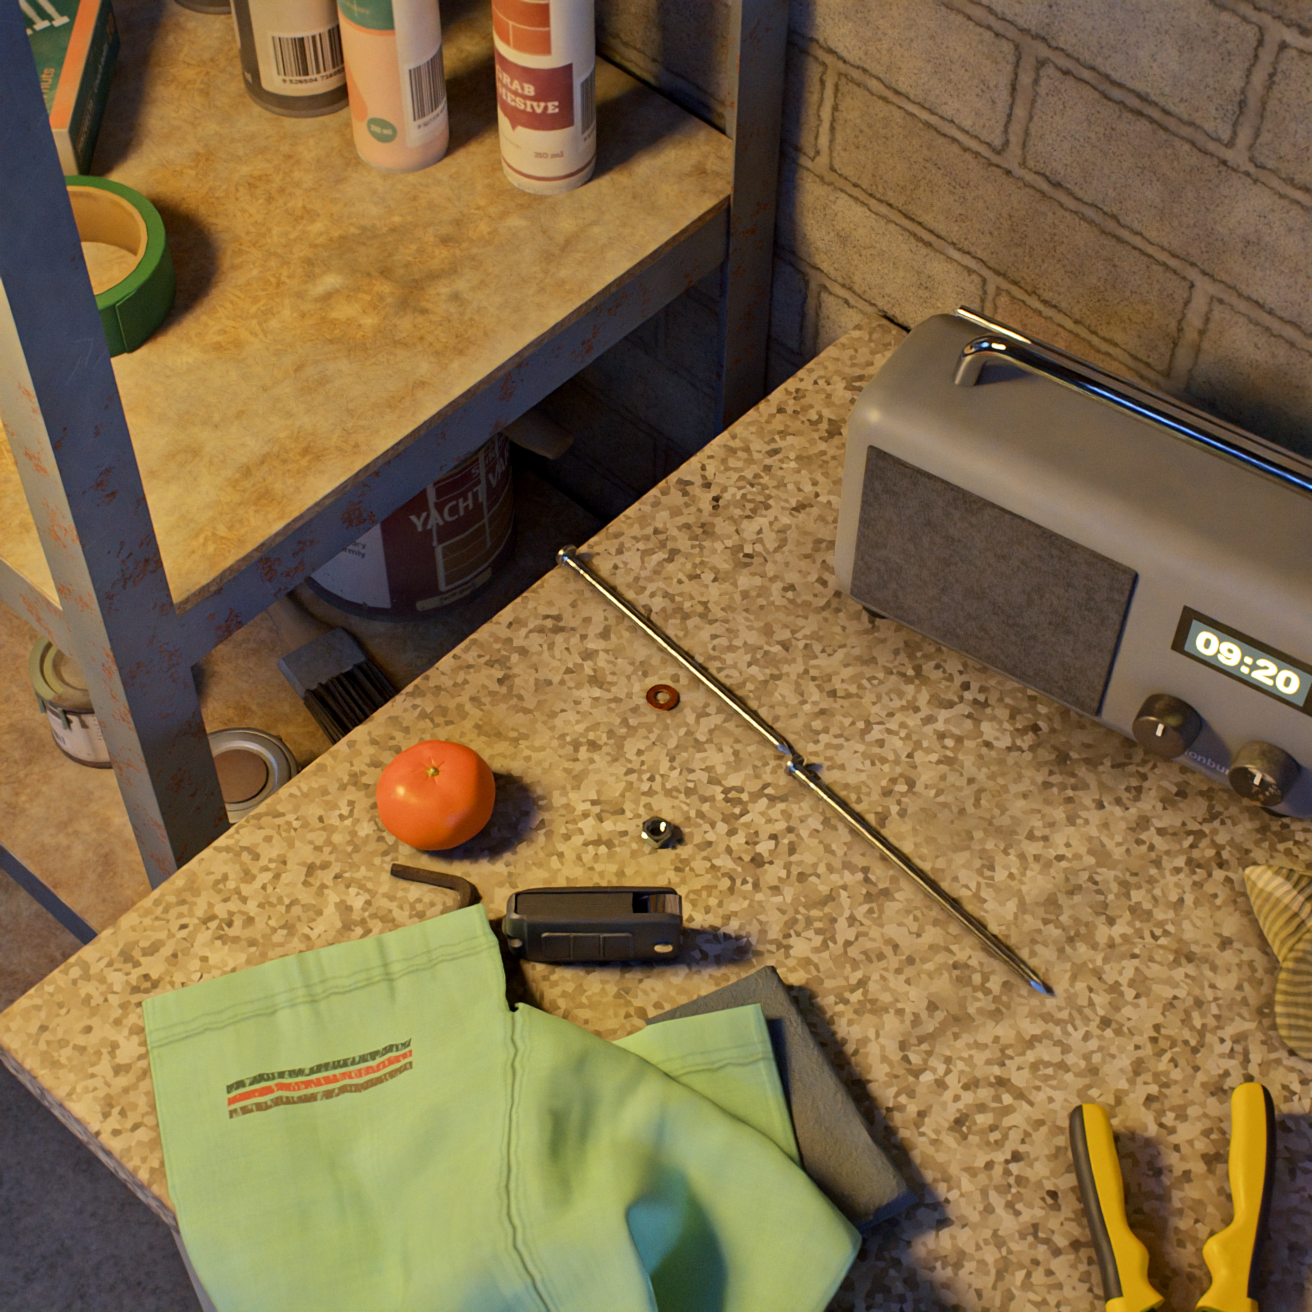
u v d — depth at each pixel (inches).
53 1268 76.13
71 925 59.73
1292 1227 39.46
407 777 42.71
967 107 45.83
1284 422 45.07
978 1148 40.23
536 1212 36.75
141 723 44.86
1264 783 41.59
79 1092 40.70
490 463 60.64
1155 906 42.96
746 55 47.14
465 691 45.58
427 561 61.71
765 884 43.17
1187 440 39.77
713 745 44.90
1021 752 44.86
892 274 50.61
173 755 46.33
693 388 58.91
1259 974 42.18
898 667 45.98
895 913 42.84
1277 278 42.92
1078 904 42.98
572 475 66.05
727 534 47.84
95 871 59.14
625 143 50.89
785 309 54.12
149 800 47.21
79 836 59.72
